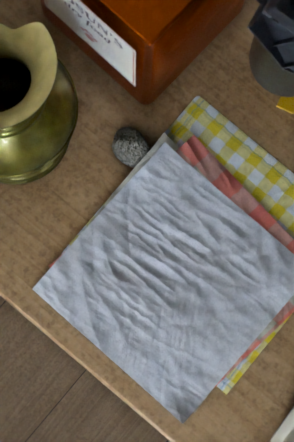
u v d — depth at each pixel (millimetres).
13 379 1848
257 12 749
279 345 1008
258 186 1034
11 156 925
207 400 998
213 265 1016
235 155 1039
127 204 1024
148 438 1835
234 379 1001
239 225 1023
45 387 1846
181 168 1031
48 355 1856
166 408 993
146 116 1045
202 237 1021
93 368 1001
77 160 1036
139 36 854
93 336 1004
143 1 857
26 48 867
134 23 854
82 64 1053
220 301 1010
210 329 1005
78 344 1005
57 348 1859
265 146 1042
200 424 994
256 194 1032
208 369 999
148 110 1046
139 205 1025
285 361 1005
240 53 1058
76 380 1849
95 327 1005
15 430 1833
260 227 1023
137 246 1018
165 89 1050
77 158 1036
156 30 853
